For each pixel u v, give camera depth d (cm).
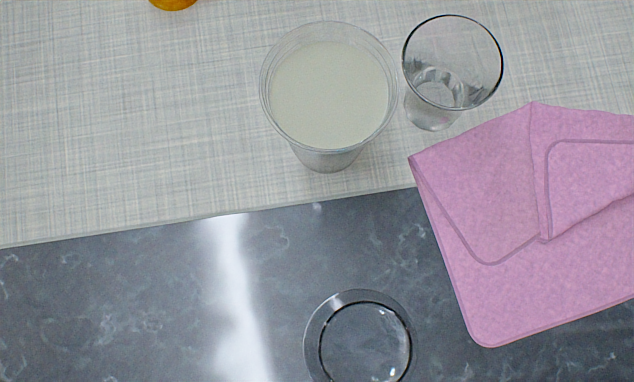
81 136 58.8
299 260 56.2
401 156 58.2
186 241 56.7
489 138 57.8
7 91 59.8
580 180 57.3
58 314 55.2
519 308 55.0
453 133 58.7
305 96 47.0
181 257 56.3
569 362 54.1
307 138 46.3
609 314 55.0
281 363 54.3
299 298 55.5
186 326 55.0
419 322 55.0
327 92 47.1
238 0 61.8
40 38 61.1
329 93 47.1
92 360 54.3
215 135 58.7
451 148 57.8
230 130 58.8
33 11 61.7
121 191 57.6
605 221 56.7
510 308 55.0
